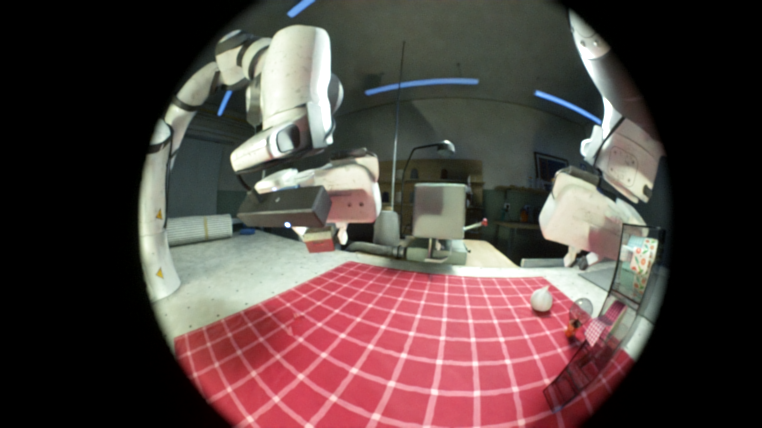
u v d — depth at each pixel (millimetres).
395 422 53
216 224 414
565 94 862
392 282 372
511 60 846
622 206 52
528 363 95
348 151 153
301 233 210
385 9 428
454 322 217
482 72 1250
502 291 302
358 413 59
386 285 354
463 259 507
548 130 1558
